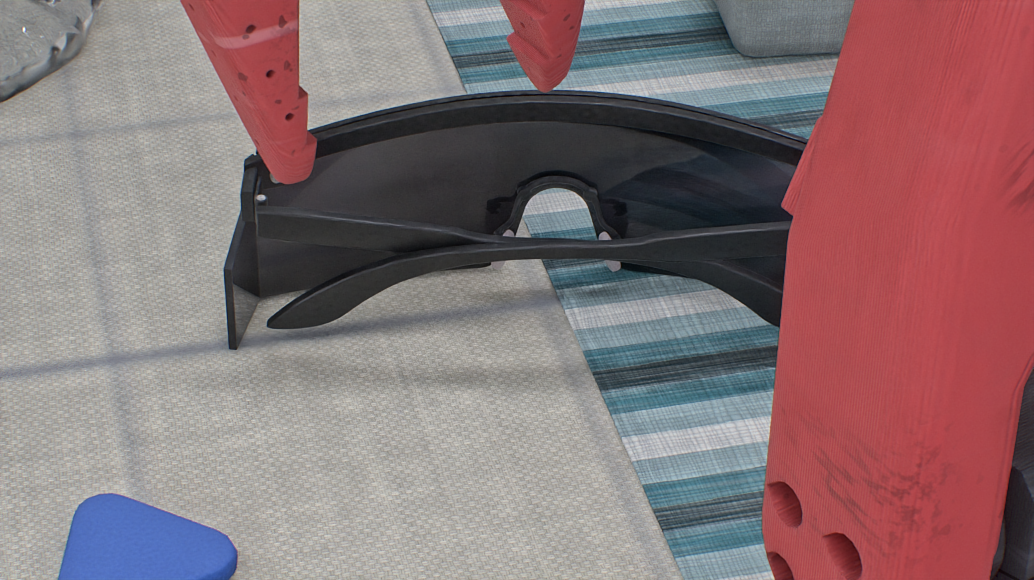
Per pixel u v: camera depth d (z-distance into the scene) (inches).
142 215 23.37
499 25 26.41
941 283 8.92
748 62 25.82
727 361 21.50
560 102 21.50
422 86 25.39
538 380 21.30
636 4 26.83
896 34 8.85
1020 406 10.36
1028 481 10.00
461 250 20.97
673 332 21.85
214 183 23.84
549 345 21.72
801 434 9.88
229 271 21.07
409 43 26.13
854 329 9.33
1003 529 10.13
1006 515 10.18
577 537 19.61
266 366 21.43
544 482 20.17
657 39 26.20
